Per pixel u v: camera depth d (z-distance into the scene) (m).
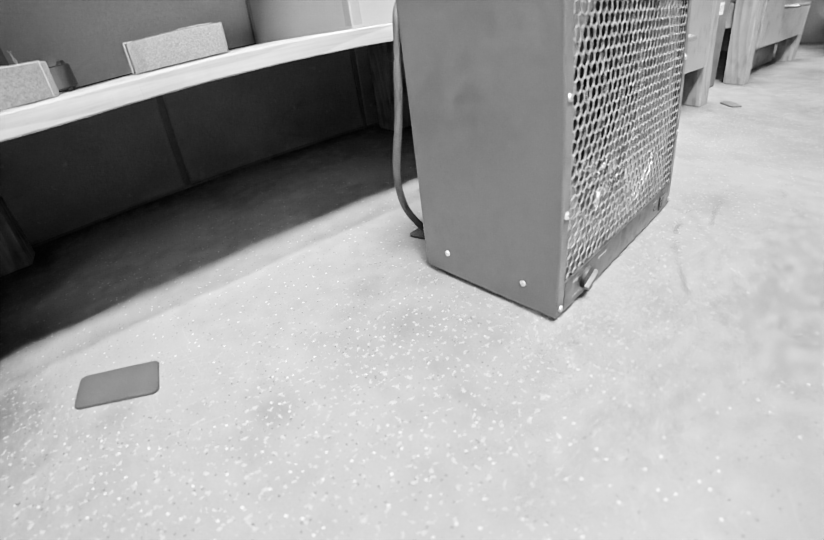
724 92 1.064
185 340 0.419
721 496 0.219
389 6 0.496
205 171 0.877
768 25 1.107
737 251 0.426
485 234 0.393
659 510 0.220
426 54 0.350
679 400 0.283
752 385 0.280
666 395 0.289
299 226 0.619
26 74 0.349
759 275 0.385
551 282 0.358
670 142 0.479
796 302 0.344
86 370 0.392
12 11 0.589
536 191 0.331
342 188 0.728
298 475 0.276
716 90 1.091
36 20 0.610
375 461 0.280
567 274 0.364
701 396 0.282
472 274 0.430
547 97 0.288
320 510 0.252
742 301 0.358
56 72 0.474
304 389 0.346
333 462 0.283
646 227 0.495
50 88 0.373
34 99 0.357
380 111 1.027
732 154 0.666
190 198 0.804
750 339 0.318
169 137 0.810
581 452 0.263
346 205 0.662
